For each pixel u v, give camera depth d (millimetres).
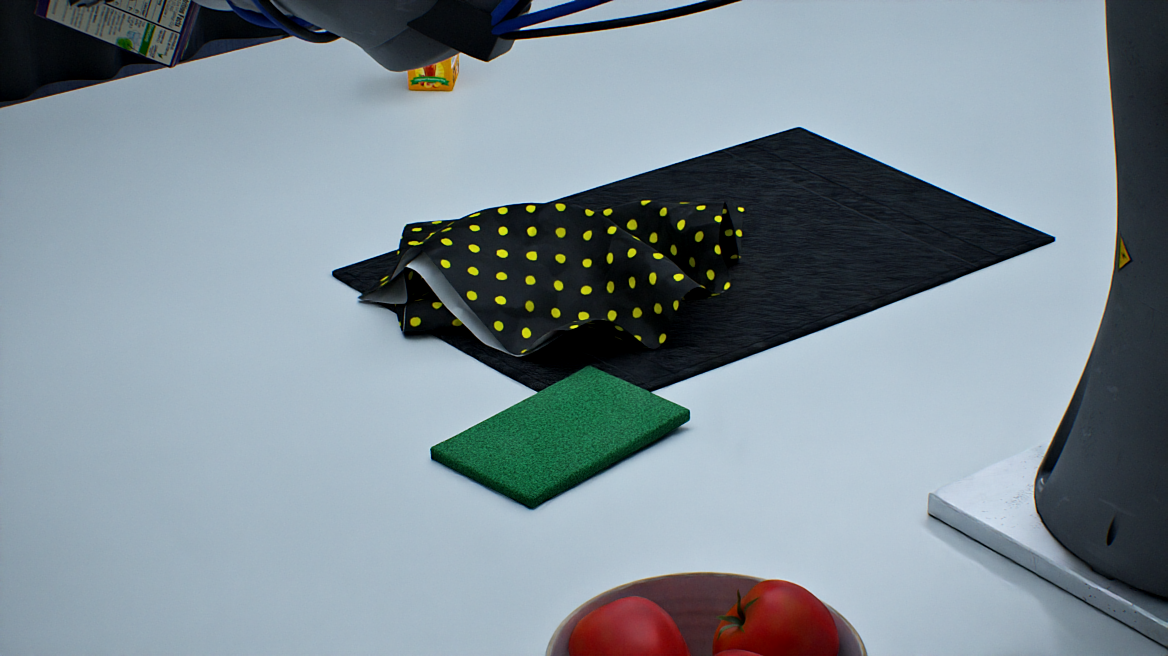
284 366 1689
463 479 1543
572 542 1472
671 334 1719
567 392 1621
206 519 1501
